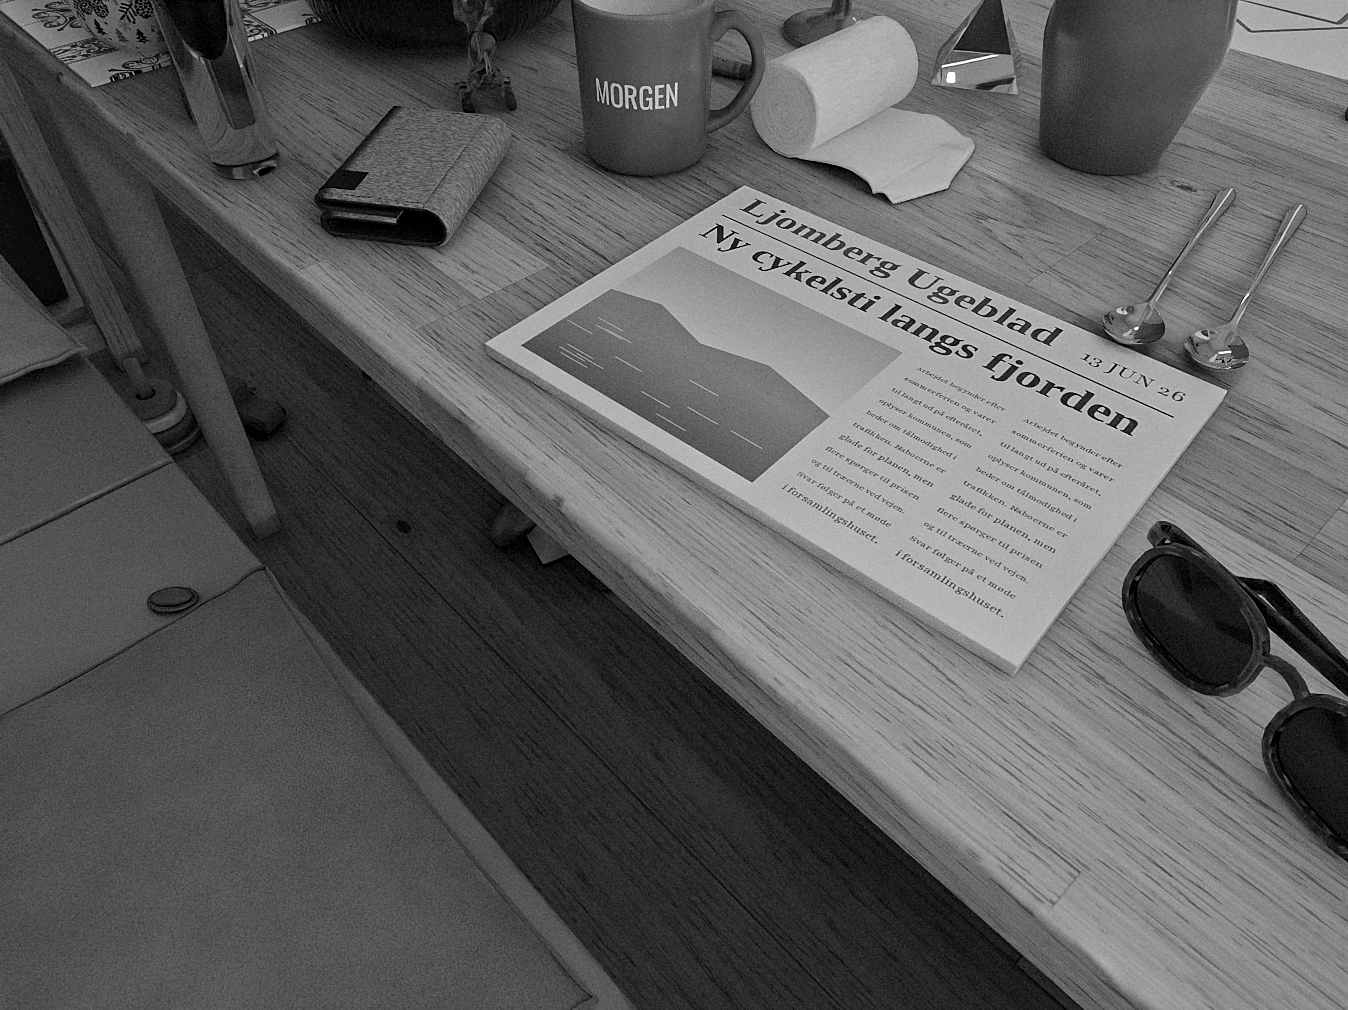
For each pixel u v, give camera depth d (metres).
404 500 1.440
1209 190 0.592
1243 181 0.600
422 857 0.570
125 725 0.622
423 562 1.360
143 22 0.690
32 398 0.902
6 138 1.345
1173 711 0.346
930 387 0.455
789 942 1.015
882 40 0.613
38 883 0.550
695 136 0.591
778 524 0.399
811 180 0.598
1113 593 0.382
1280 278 0.529
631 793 1.127
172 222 1.956
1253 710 0.347
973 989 0.985
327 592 1.323
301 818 0.584
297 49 0.726
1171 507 0.414
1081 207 0.578
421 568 1.353
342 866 0.563
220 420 1.235
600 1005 0.552
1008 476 0.416
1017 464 0.421
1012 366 0.466
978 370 0.464
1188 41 0.533
